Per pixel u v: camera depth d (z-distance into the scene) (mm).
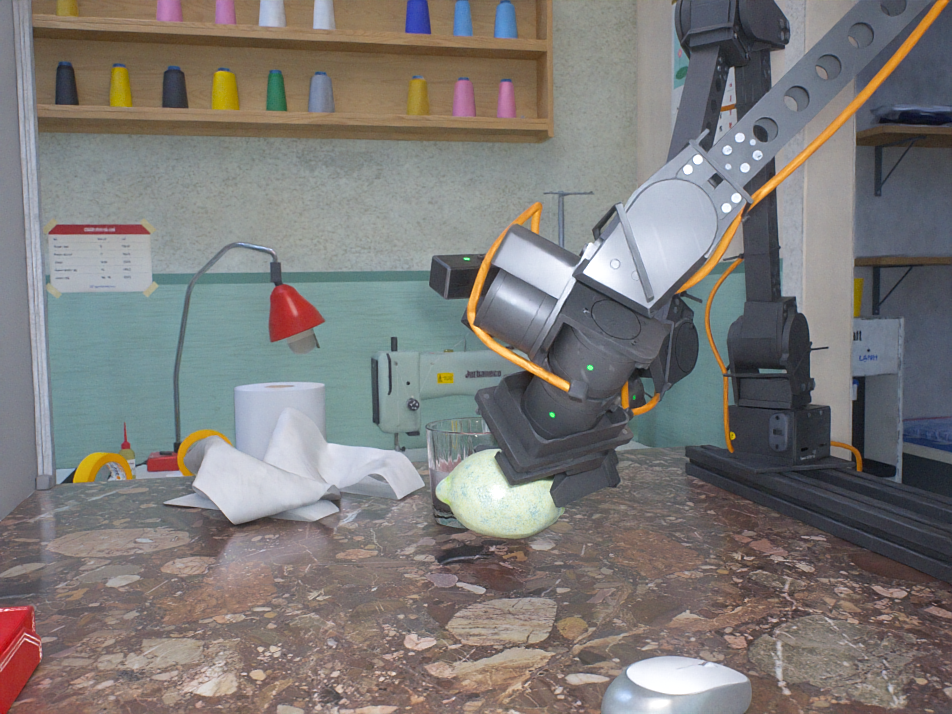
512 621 735
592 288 614
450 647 684
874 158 2445
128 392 2041
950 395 2554
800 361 1122
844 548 923
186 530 1038
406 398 1848
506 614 751
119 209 2010
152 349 2046
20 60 1243
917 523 860
